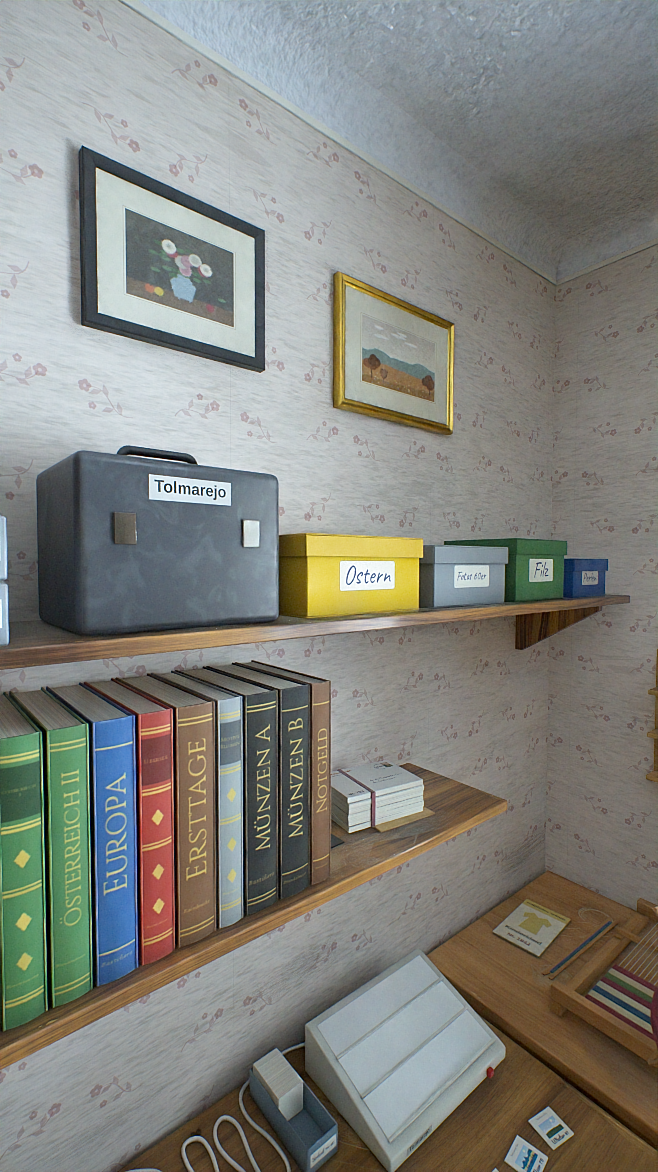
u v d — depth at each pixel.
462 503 1.342
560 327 1.584
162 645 0.592
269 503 0.710
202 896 0.656
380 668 1.177
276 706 0.719
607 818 1.514
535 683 1.592
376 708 1.173
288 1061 1.003
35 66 0.722
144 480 0.604
